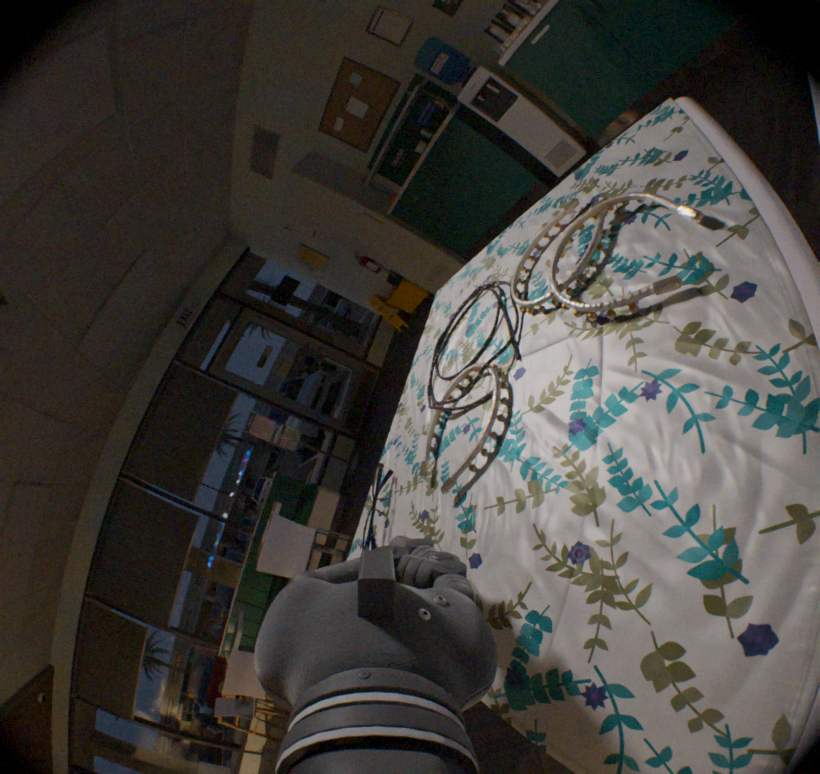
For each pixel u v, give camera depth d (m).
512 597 0.192
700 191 0.145
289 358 4.058
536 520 0.206
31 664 1.275
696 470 0.119
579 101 1.233
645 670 0.095
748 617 0.067
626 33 0.730
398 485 0.446
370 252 3.144
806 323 0.075
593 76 1.053
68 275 1.360
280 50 1.544
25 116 0.426
